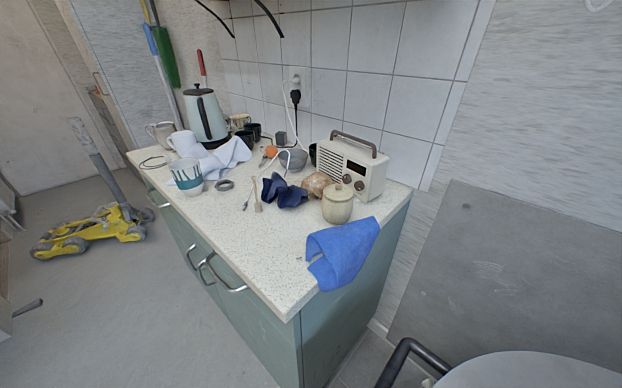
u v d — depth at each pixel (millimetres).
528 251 550
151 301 1358
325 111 824
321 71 765
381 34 593
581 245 479
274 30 827
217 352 1136
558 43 408
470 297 711
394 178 747
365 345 1162
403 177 723
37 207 2121
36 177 2269
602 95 400
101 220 1640
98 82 1599
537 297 580
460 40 493
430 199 698
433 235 708
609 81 389
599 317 510
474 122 541
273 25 820
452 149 598
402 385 1027
